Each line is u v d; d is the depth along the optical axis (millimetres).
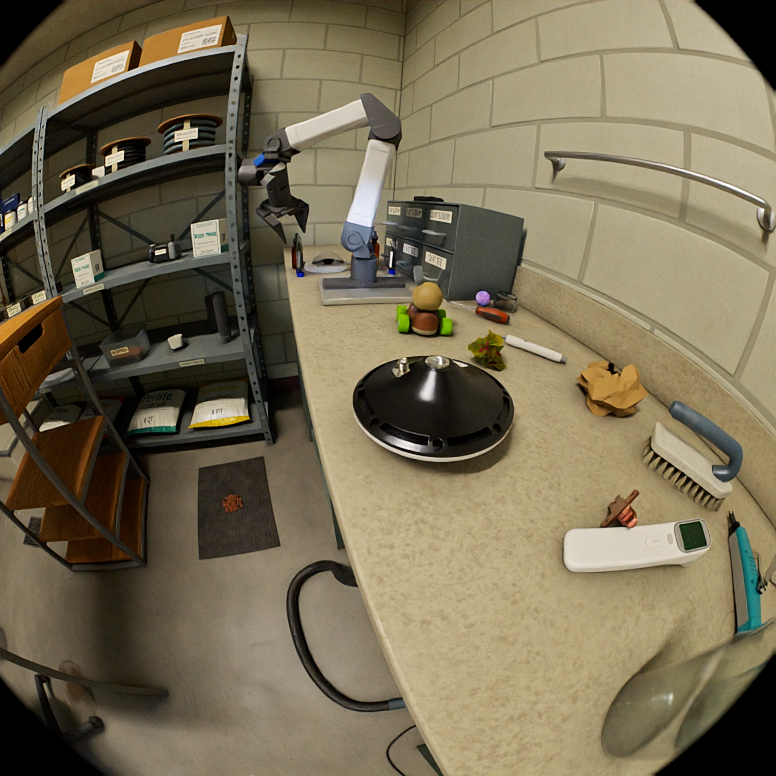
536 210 567
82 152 529
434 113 819
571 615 115
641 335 367
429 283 436
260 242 1248
